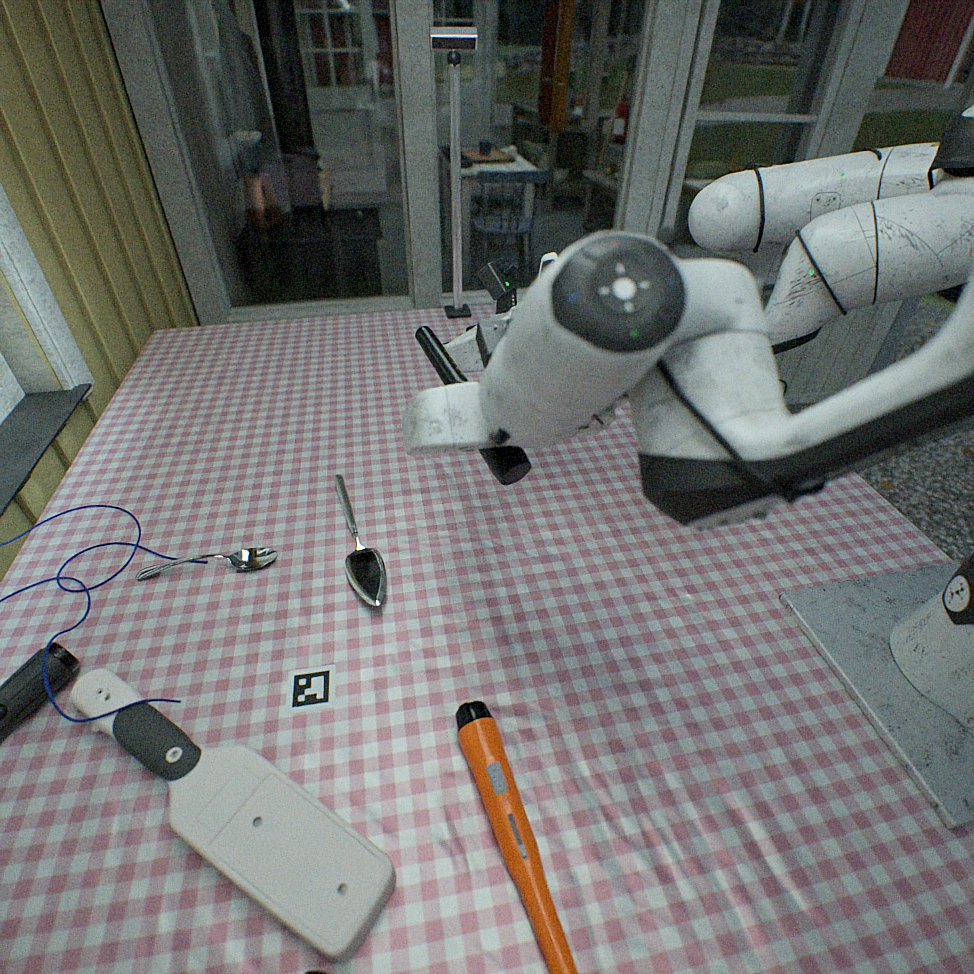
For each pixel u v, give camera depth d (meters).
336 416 0.993
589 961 0.408
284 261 1.981
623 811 0.492
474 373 1.122
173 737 0.506
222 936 0.416
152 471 0.865
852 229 0.546
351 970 0.402
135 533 0.758
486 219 3.358
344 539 0.755
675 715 0.564
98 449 0.909
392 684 0.588
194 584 0.690
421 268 1.845
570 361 0.291
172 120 1.469
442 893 0.442
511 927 0.425
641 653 0.621
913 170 0.635
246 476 0.858
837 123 1.782
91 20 1.257
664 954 0.411
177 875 0.447
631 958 0.409
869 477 2.154
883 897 0.437
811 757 0.529
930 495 2.072
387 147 6.065
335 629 0.641
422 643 0.629
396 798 0.499
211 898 0.435
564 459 0.901
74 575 0.697
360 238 1.963
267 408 1.012
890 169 0.653
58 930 0.414
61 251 1.040
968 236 0.504
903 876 0.449
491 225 3.280
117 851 0.459
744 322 0.326
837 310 0.592
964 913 0.427
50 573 0.699
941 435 0.270
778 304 0.616
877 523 0.790
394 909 0.433
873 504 0.823
